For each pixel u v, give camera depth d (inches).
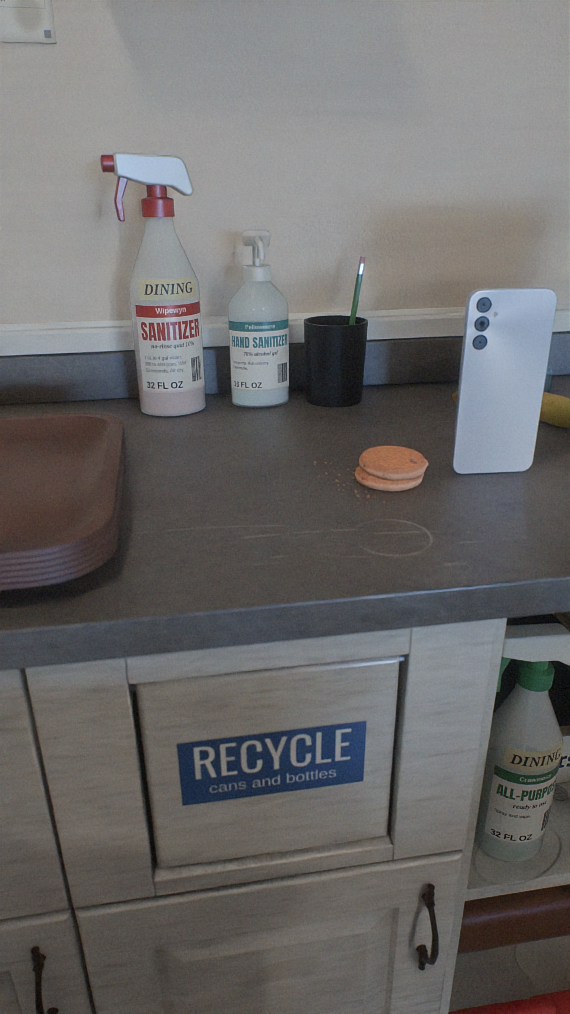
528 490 24.48
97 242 33.40
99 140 31.67
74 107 30.99
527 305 23.44
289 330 36.03
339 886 24.61
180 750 21.08
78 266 33.71
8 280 33.47
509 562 19.80
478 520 22.32
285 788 22.42
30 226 32.66
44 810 21.03
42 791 20.72
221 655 19.71
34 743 20.01
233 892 23.91
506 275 37.24
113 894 22.98
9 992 24.54
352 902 25.09
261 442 29.45
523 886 29.54
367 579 19.03
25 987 24.18
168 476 26.06
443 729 22.27
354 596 18.25
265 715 21.07
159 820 22.15
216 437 30.11
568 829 31.71
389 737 22.26
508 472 26.04
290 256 35.08
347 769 22.51
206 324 35.30
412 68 32.47
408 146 33.83
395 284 36.49
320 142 33.15
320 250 35.19
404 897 25.44
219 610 17.73
